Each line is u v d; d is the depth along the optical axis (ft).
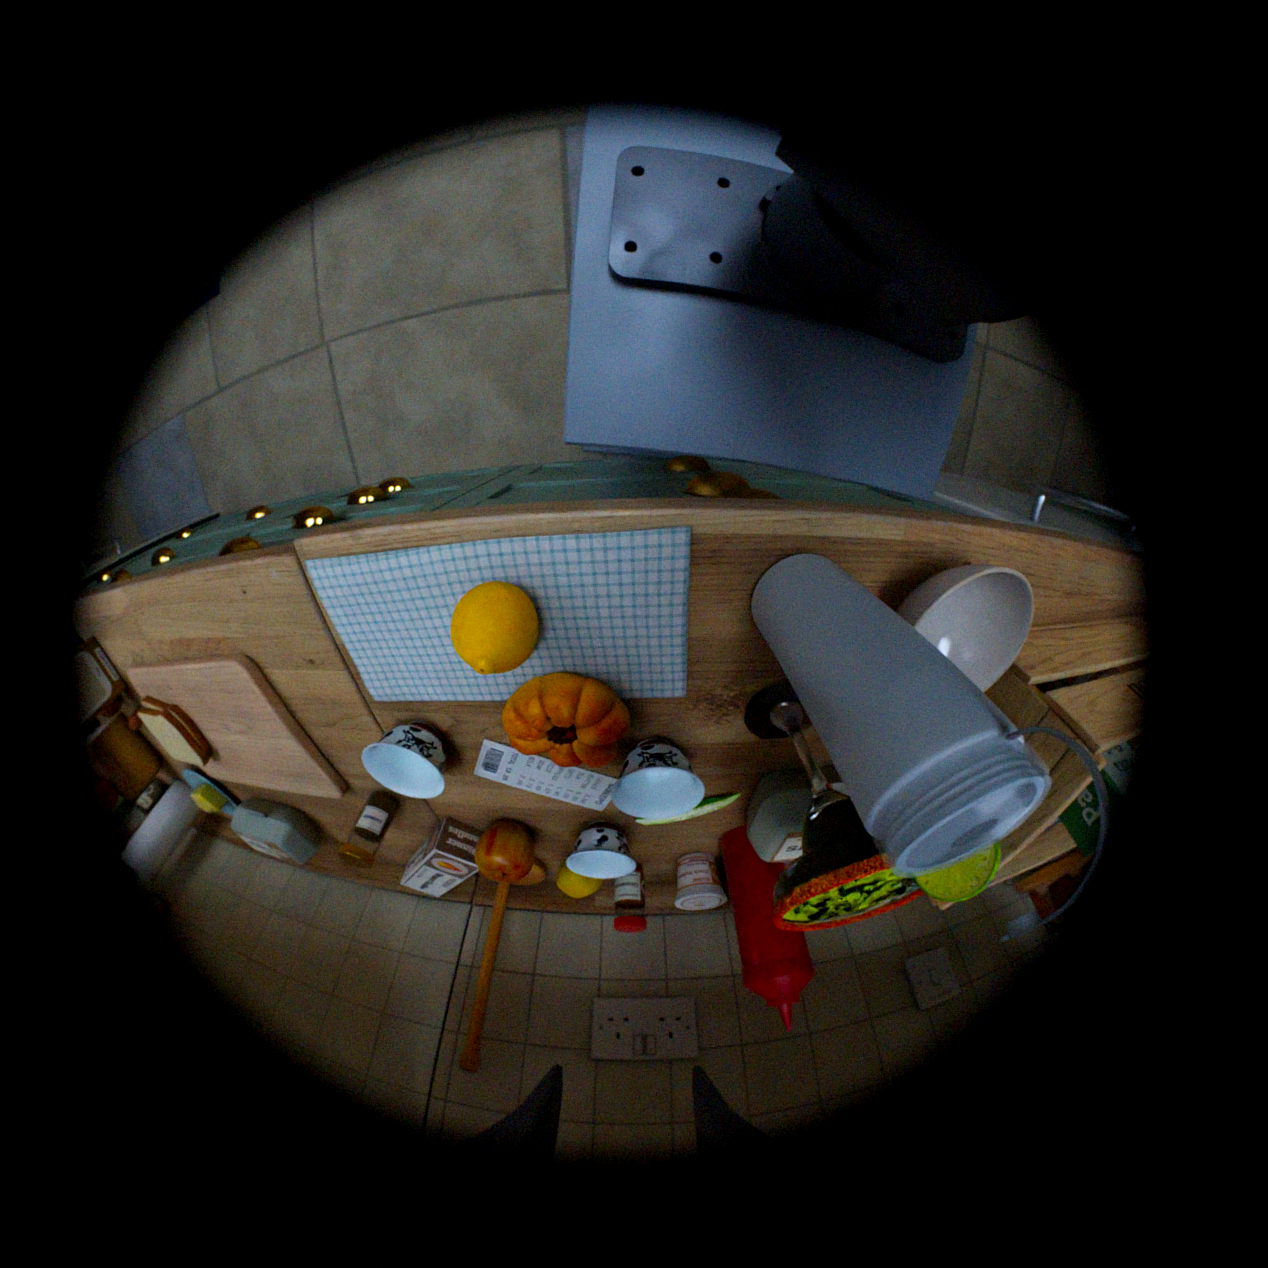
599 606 0.852
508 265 2.363
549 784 1.275
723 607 0.852
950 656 0.814
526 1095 0.962
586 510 0.743
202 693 1.043
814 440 0.578
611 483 1.970
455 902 1.727
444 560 0.790
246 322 2.333
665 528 0.746
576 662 0.947
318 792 1.346
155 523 3.534
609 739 0.937
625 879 1.538
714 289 0.437
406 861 1.837
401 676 0.998
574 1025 1.237
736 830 1.420
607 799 1.318
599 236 0.414
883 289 0.395
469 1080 0.992
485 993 1.175
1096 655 0.655
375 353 2.729
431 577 0.816
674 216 0.372
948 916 1.386
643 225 0.382
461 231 2.157
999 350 2.295
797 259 0.341
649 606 0.845
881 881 0.555
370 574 0.812
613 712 0.939
